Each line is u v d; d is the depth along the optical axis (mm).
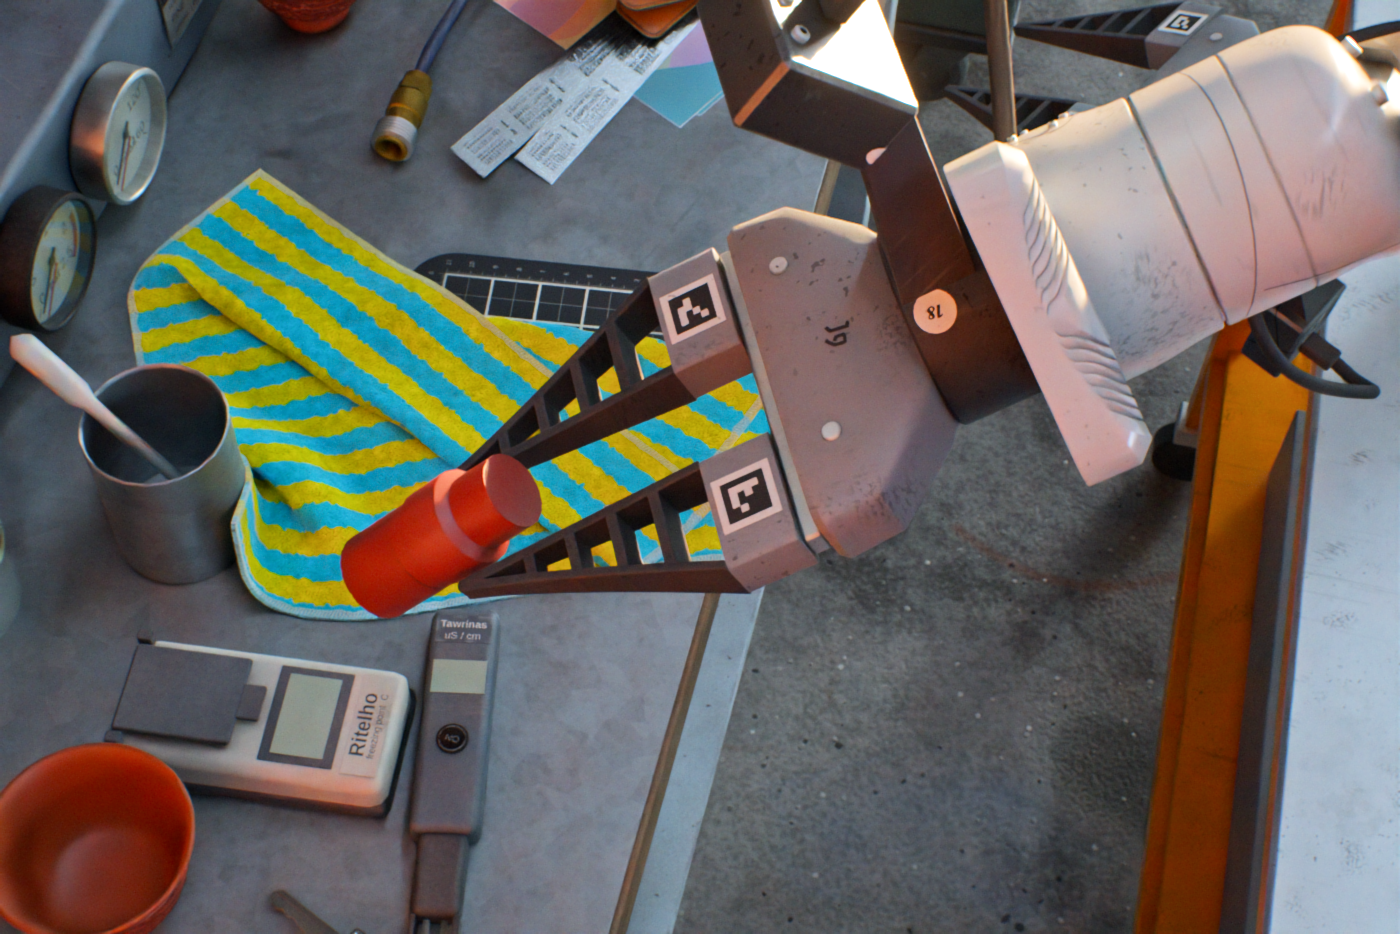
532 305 1138
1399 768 1200
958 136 2402
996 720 2002
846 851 1925
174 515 992
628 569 615
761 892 1901
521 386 1100
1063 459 2166
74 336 1122
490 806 982
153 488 972
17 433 1088
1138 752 1987
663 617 1039
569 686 1017
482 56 1241
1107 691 2022
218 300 1120
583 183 1190
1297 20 2518
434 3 1263
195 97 1217
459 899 941
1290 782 1193
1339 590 1262
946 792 1960
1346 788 1192
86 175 1100
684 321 644
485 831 975
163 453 1061
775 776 1964
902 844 1930
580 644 1030
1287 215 567
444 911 937
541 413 655
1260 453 1909
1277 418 1930
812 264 627
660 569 610
